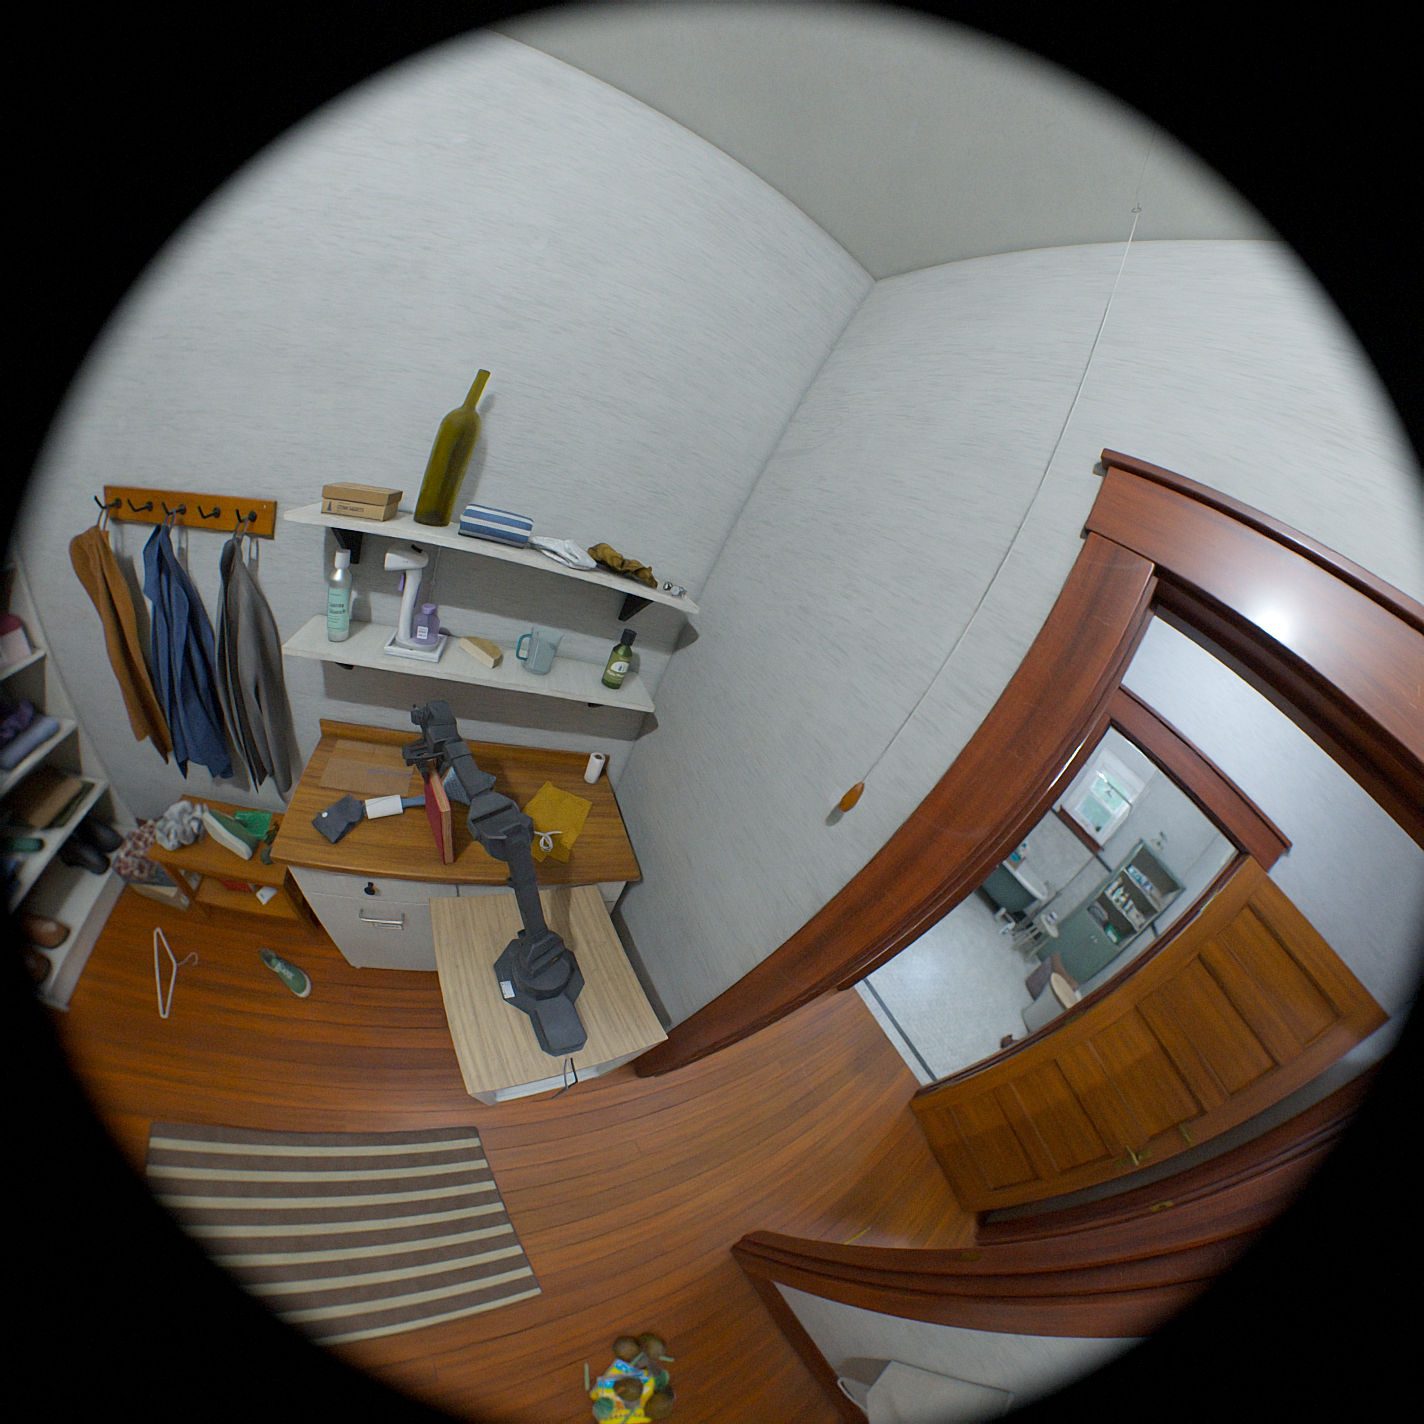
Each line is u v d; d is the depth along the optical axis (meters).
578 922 0.866
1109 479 0.269
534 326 0.471
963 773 0.459
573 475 0.767
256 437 0.246
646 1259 0.404
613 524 0.895
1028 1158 0.599
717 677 1.001
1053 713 0.363
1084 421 0.285
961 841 0.445
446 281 0.289
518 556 0.666
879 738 0.600
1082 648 0.332
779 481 0.889
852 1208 0.695
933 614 0.537
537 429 0.652
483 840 0.529
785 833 0.741
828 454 0.749
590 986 0.731
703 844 0.959
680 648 1.189
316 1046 0.482
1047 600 0.384
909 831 0.513
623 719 1.302
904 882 0.503
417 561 0.604
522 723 1.126
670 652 1.225
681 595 0.925
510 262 0.324
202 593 0.317
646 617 1.111
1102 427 0.264
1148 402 0.186
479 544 0.614
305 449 0.355
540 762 1.227
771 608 0.860
